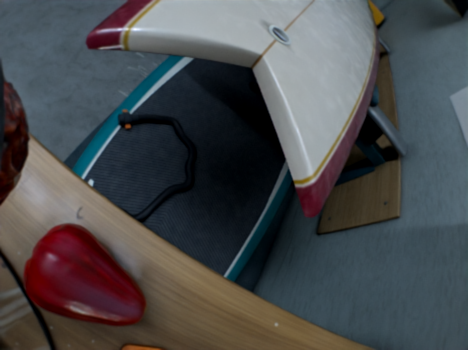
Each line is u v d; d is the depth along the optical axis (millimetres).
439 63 600
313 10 331
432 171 456
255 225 751
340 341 238
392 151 615
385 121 530
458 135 423
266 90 220
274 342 201
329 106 242
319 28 308
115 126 633
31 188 146
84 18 1099
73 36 1034
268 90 218
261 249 870
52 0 1012
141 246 177
